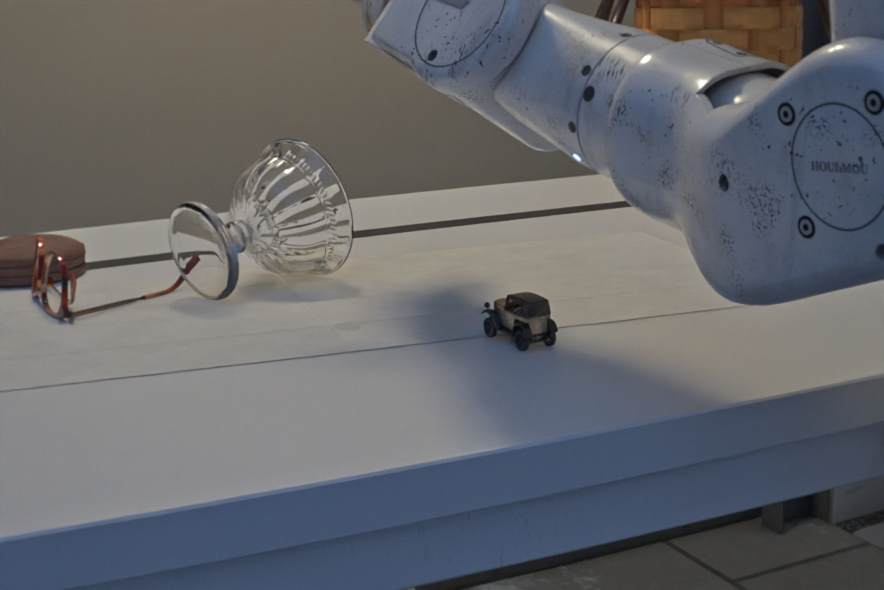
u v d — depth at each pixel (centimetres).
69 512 57.3
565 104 66.6
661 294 93.2
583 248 110.2
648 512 69.1
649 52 62.8
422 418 68.6
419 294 95.9
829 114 48.8
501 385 73.7
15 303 98.0
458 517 64.5
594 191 140.3
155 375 78.1
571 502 67.0
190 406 71.9
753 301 55.4
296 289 99.0
